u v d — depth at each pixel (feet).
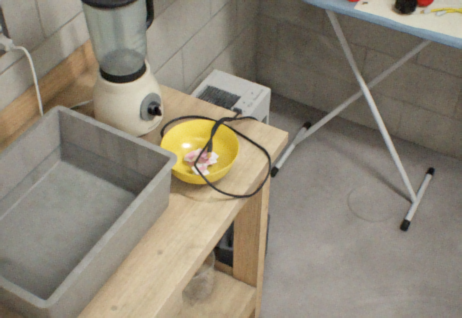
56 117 4.813
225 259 7.217
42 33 5.307
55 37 5.470
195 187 4.912
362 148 9.207
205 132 5.148
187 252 4.490
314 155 9.110
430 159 9.055
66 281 3.745
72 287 3.869
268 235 8.126
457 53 8.017
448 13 6.442
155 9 6.719
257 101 7.464
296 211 8.398
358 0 6.582
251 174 5.006
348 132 9.438
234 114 5.491
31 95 5.354
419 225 8.237
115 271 4.381
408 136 9.249
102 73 4.986
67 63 5.625
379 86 8.947
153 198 4.432
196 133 5.151
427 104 8.731
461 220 8.293
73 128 4.833
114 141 4.668
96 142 4.787
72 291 3.893
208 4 7.735
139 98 5.048
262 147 5.174
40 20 5.229
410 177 8.816
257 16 9.207
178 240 4.563
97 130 4.695
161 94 5.674
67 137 4.941
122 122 5.119
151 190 4.237
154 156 4.533
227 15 8.314
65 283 3.735
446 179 8.790
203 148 4.944
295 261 7.850
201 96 7.674
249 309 6.806
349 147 9.221
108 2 4.391
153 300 4.223
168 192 4.644
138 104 5.060
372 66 8.792
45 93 5.506
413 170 8.907
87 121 4.701
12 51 5.073
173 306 4.507
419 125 9.025
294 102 9.905
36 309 3.840
